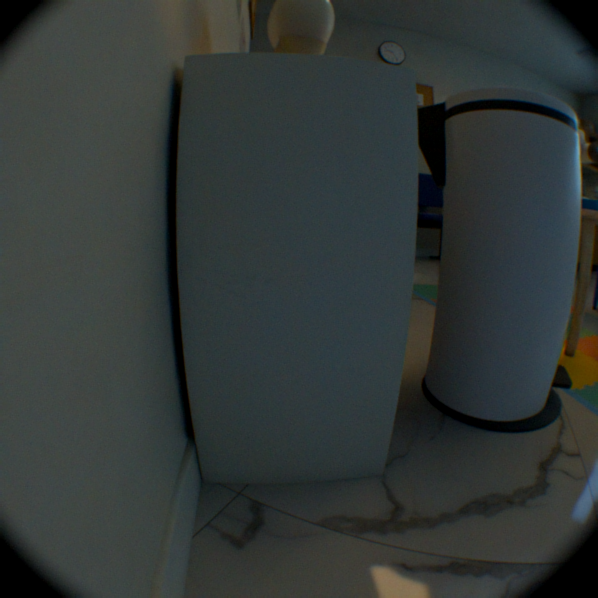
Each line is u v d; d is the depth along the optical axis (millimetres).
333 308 435
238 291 419
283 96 369
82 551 134
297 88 368
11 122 101
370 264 426
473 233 596
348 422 477
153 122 312
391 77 372
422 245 3425
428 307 1537
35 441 124
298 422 469
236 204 395
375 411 477
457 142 601
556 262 512
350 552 354
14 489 96
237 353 437
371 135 389
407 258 428
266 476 489
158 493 306
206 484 481
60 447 147
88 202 197
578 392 668
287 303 428
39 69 110
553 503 357
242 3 1013
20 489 100
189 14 363
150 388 328
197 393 446
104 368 224
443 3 2165
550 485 400
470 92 533
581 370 785
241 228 402
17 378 119
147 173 314
